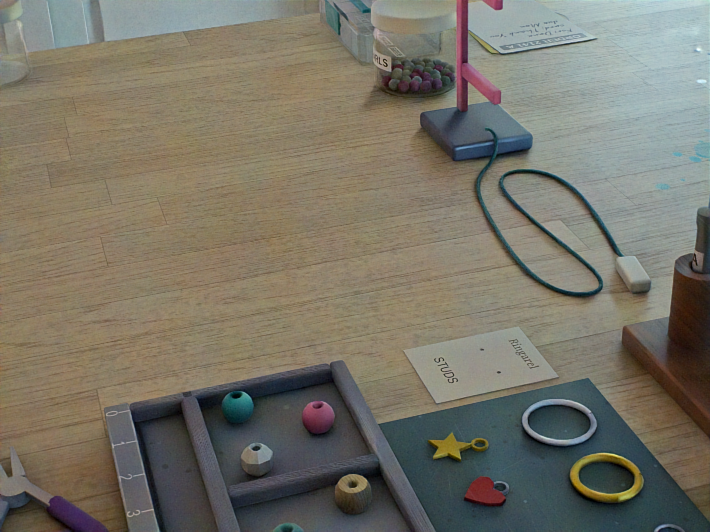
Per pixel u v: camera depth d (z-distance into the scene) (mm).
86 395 610
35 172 848
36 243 755
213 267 719
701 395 568
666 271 692
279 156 854
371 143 867
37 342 655
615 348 626
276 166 839
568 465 543
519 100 926
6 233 768
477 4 1133
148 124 915
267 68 1010
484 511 519
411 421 576
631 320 649
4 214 792
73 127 916
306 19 1119
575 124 881
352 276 702
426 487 534
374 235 745
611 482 532
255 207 786
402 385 606
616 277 689
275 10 2816
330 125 899
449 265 709
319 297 683
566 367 613
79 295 697
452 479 538
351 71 996
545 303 668
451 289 685
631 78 956
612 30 1057
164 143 883
